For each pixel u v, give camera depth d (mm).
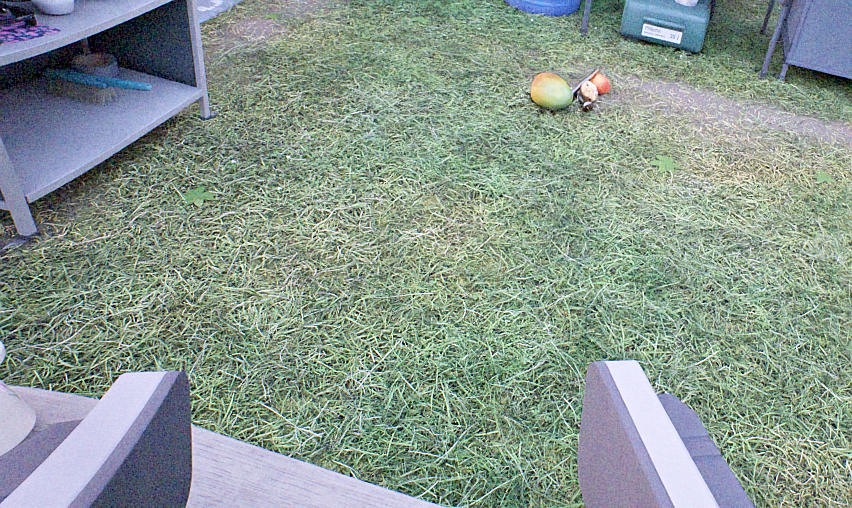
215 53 2349
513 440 1324
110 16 1571
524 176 2059
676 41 3028
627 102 2573
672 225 1991
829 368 1629
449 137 2172
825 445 1440
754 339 1644
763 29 3416
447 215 1847
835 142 2613
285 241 1652
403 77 2413
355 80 2338
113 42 1949
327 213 1773
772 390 1514
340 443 1238
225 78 2230
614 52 2949
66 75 1780
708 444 94
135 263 1497
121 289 1445
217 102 2101
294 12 2729
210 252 1584
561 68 2681
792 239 2015
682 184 2182
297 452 1207
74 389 1246
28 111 1725
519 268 1724
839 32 2830
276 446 1190
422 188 1930
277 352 1389
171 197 1713
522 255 1770
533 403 1403
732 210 2110
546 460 1301
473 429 1312
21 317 1354
